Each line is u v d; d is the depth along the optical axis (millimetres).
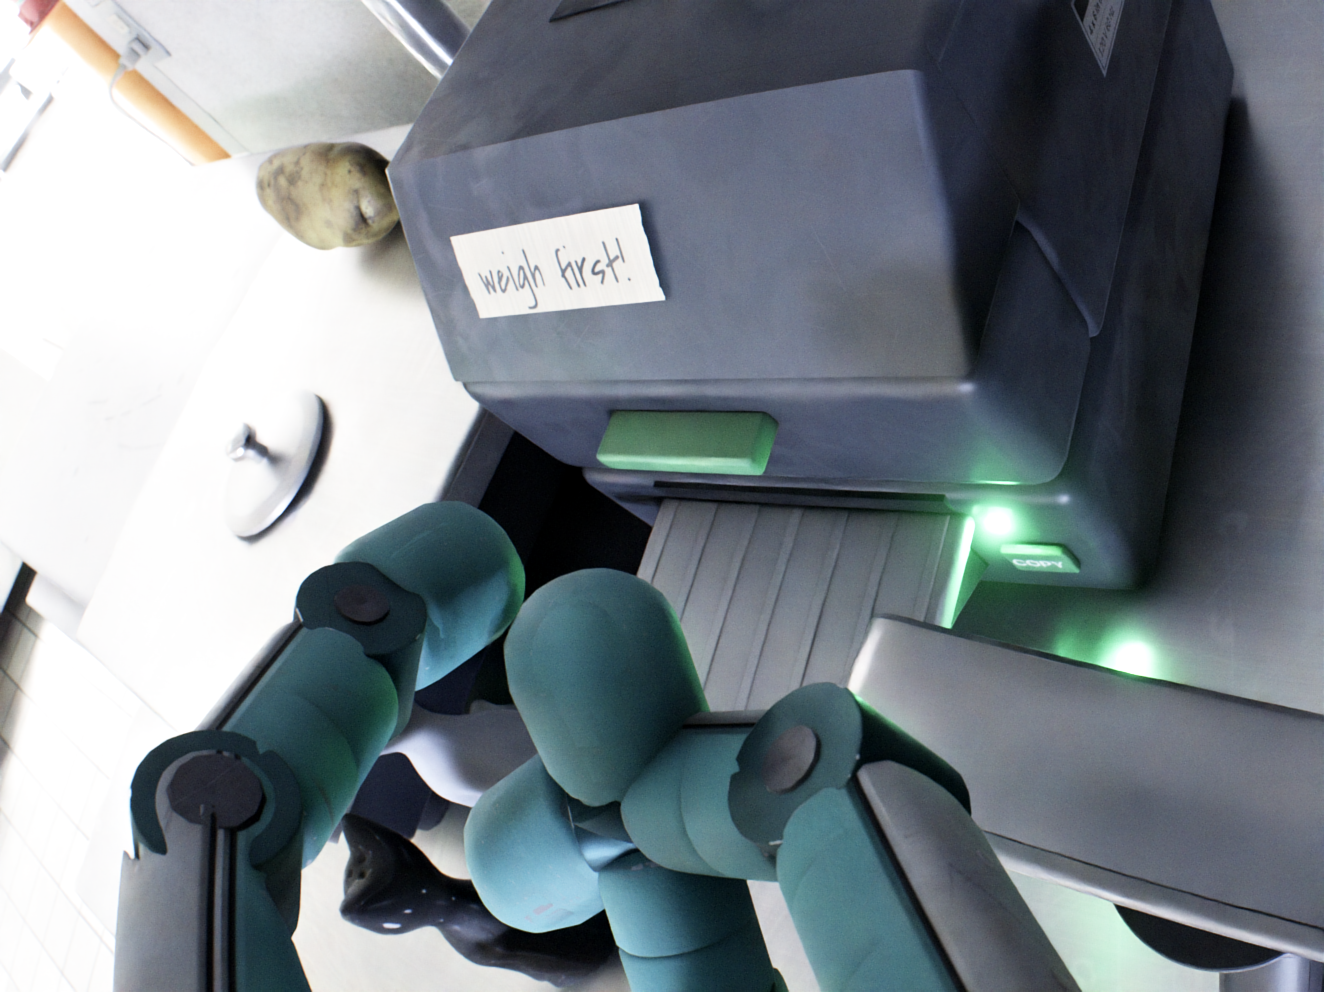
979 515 334
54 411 920
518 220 294
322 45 996
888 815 96
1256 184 462
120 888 75
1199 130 430
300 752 96
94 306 1010
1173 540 390
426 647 124
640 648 114
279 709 98
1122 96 353
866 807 97
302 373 497
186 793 82
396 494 419
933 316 260
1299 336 417
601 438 339
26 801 1921
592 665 110
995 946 83
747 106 254
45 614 762
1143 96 372
